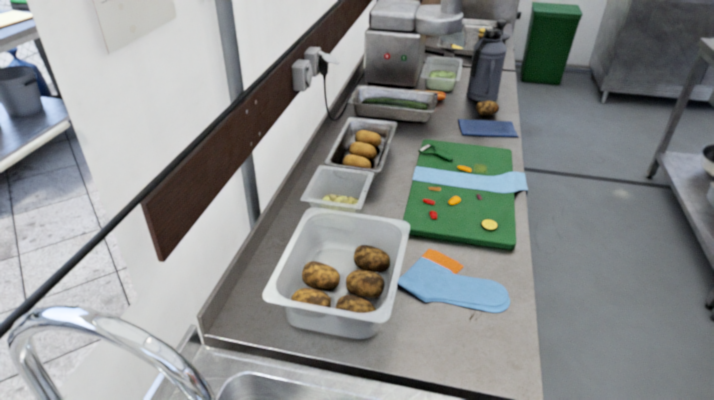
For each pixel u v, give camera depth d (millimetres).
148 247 976
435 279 1159
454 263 1210
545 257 2552
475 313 1087
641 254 2577
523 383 947
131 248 922
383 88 1928
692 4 3477
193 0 1003
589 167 3272
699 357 2060
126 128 860
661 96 4216
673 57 3702
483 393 931
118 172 856
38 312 455
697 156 3017
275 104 1367
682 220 2816
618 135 3639
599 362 2035
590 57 4482
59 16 687
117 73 817
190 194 981
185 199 965
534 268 2485
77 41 725
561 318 2223
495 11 2886
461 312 1089
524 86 4365
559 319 2218
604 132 3675
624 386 1946
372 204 1413
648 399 1901
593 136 3623
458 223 1314
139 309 974
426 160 1575
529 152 3425
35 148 689
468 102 1980
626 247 2621
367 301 1053
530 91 4277
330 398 950
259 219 1256
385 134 1707
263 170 1517
